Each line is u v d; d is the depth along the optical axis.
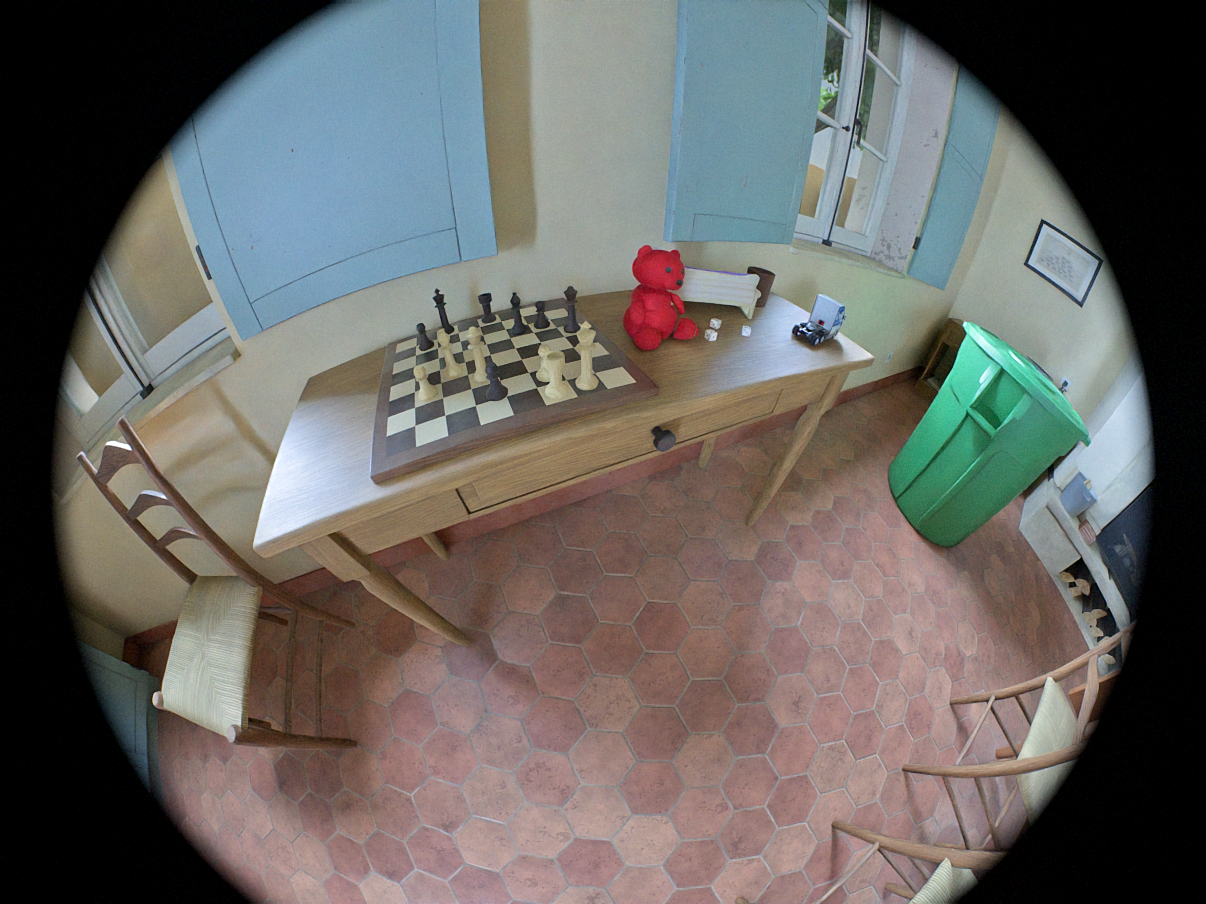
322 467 0.338
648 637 0.906
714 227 0.532
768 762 0.640
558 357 0.367
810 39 0.210
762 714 0.736
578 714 0.760
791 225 0.648
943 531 0.982
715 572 1.037
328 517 0.292
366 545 0.409
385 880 0.349
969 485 0.809
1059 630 0.591
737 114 0.347
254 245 0.254
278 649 0.750
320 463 0.342
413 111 0.223
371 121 0.209
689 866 0.461
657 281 0.425
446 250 0.406
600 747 0.701
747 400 0.547
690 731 0.723
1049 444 0.465
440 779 0.603
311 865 0.297
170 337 0.319
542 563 1.056
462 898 0.365
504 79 0.269
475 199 0.359
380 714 0.696
